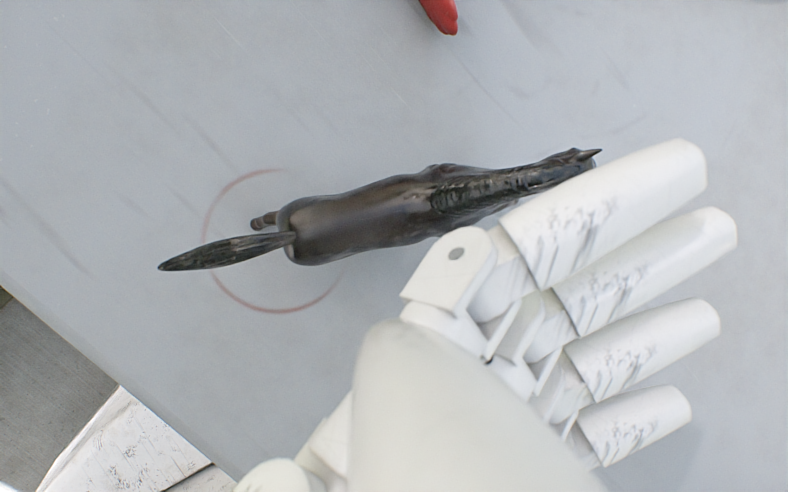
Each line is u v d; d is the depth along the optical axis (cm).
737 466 26.2
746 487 26.4
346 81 20.5
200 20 19.3
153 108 19.2
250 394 20.8
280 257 20.6
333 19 20.2
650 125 23.5
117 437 53.8
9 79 18.2
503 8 21.6
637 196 5.8
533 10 21.9
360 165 20.9
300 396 21.3
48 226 18.8
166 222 19.6
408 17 20.8
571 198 6.0
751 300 25.4
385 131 21.0
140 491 54.8
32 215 18.7
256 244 13.7
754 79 24.4
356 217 14.6
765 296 25.6
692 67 23.7
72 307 19.2
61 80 18.5
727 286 25.1
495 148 22.1
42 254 18.9
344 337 21.4
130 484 54.5
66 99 18.6
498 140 22.1
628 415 9.1
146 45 19.0
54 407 86.8
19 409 85.8
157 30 19.0
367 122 20.9
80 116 18.7
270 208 20.4
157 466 54.9
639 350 8.1
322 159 20.6
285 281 20.7
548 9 22.0
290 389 21.2
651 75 23.3
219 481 52.0
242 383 20.7
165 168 19.5
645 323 8.3
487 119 21.9
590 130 22.9
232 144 19.9
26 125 18.4
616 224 6.0
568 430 8.9
